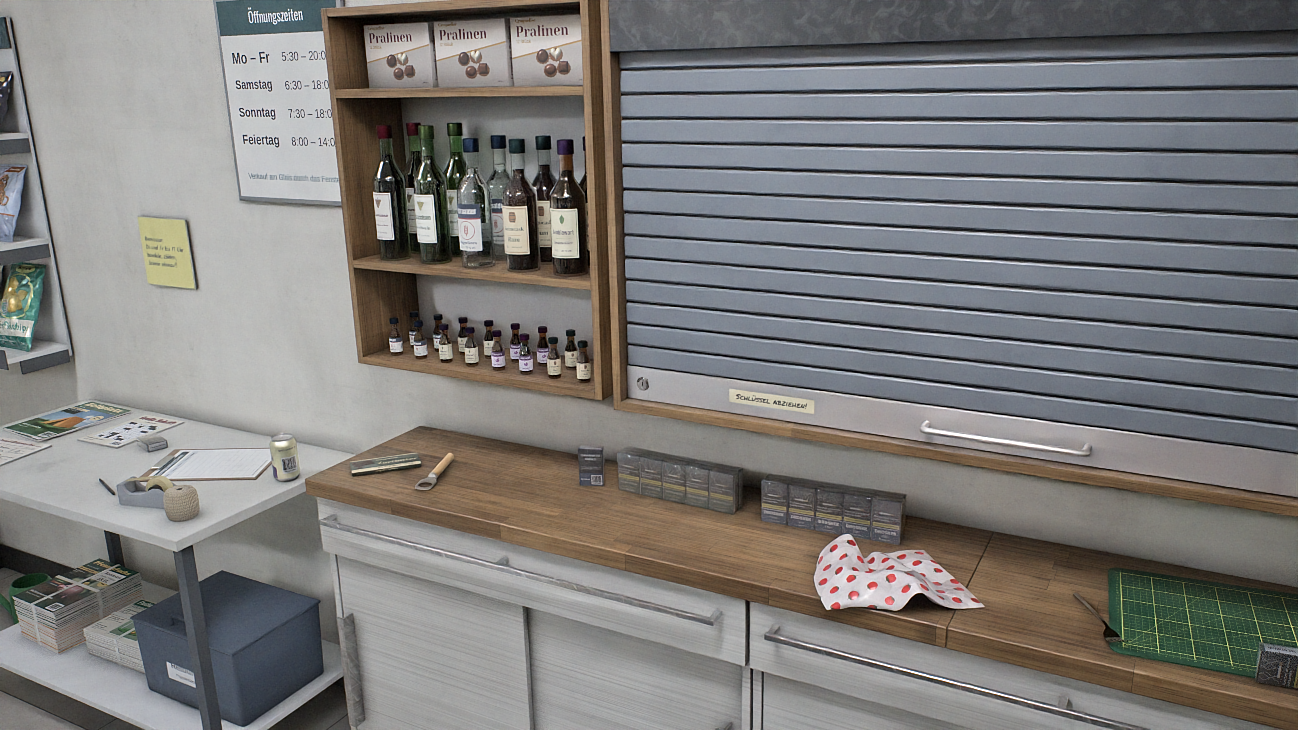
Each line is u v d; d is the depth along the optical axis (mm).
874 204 1723
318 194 2644
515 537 2082
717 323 1924
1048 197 1588
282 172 2686
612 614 2031
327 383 2834
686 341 1967
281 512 3076
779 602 1815
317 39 2512
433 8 2069
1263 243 1467
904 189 1692
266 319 2887
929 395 1762
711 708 2029
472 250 2205
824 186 1756
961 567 1869
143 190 3001
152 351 3178
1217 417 1557
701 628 1933
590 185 1998
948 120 1635
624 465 2221
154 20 2795
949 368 1733
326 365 2817
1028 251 1623
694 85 1824
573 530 2055
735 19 1731
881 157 1697
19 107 3154
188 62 2773
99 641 2980
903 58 1639
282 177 2691
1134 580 1802
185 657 2702
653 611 1979
